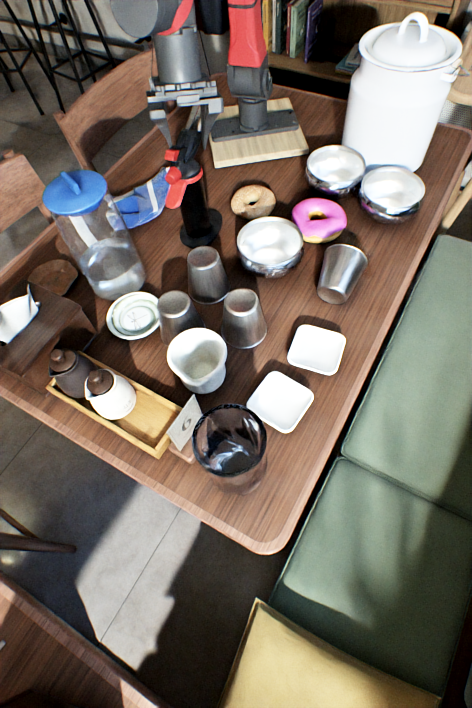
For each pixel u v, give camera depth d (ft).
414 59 2.087
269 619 2.099
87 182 1.816
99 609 3.642
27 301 1.855
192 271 2.087
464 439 2.713
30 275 2.396
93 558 3.855
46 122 7.612
